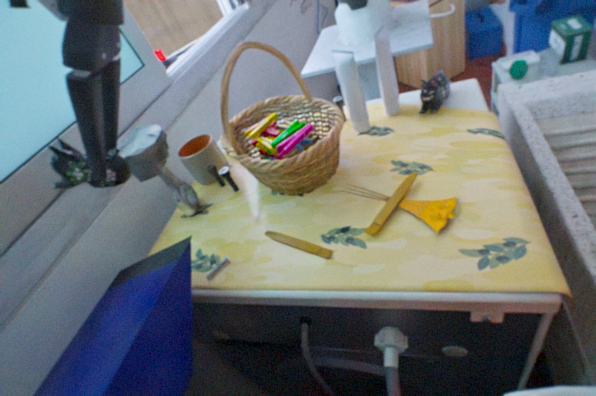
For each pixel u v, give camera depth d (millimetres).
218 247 524
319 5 2028
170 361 364
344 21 875
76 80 295
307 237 474
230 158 722
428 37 768
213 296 462
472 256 367
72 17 299
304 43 1717
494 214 395
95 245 544
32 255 466
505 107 670
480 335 401
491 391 539
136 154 478
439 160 496
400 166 516
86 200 548
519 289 324
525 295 321
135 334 350
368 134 609
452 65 2162
